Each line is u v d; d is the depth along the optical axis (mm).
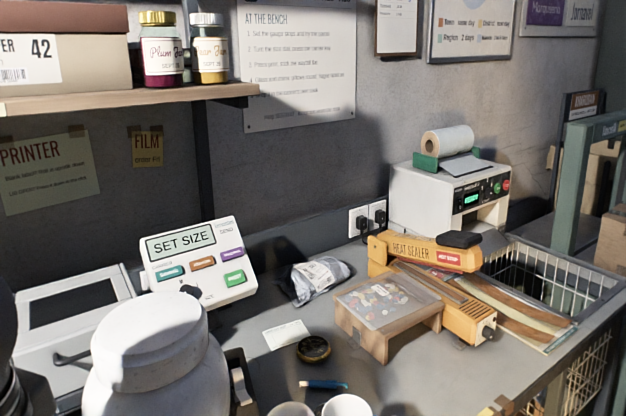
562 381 1032
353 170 1461
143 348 507
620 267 1385
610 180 1894
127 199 1043
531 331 982
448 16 1574
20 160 899
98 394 518
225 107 1143
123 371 496
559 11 2005
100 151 986
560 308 1482
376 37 1369
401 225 1494
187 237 969
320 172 1378
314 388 847
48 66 647
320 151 1361
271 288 1202
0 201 894
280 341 981
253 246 1241
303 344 948
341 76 1344
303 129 1306
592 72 2367
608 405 1312
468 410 790
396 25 1409
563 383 1039
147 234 1089
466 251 944
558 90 2183
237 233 1025
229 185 1197
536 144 2162
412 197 1420
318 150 1356
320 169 1376
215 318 1063
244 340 990
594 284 1274
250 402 720
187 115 1088
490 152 1931
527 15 1857
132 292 816
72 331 706
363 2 1342
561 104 2014
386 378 870
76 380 715
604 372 1284
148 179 1063
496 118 1905
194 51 755
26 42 625
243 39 1130
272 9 1161
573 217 1426
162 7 1002
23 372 407
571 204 1418
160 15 685
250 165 1223
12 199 904
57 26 640
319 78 1297
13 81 625
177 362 518
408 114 1565
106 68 694
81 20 657
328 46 1293
